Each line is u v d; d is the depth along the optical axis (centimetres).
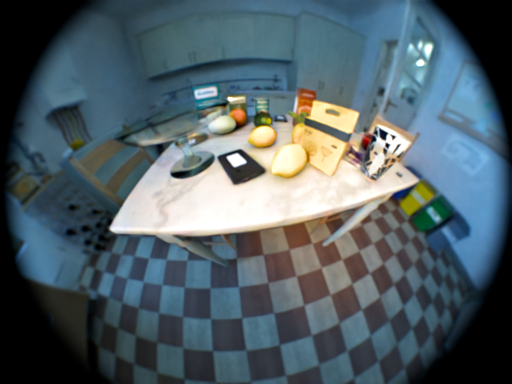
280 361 27.2
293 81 153.5
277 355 30.0
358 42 87.1
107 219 77.5
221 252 76.9
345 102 168.9
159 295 48.5
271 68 159.3
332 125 17.5
